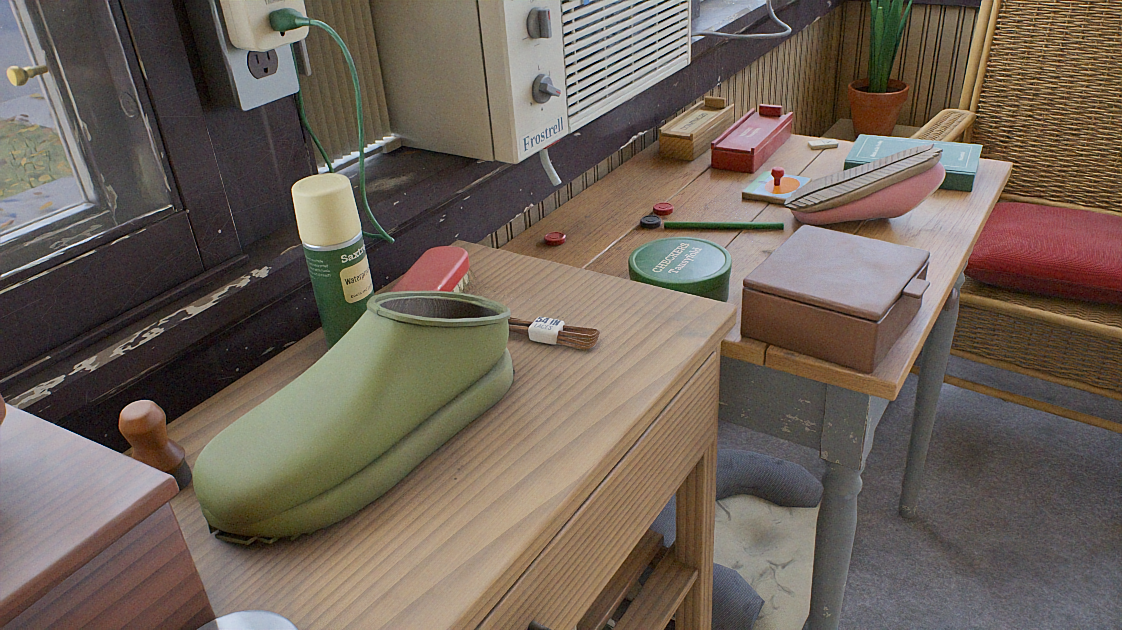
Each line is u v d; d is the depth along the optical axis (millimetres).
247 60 782
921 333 988
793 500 1677
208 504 615
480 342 712
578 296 910
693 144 1481
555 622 681
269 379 814
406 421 666
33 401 677
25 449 511
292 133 902
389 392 649
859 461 1015
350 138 1051
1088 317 1589
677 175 1446
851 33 2389
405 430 669
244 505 599
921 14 2271
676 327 844
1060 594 1566
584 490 670
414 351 665
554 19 1015
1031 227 1690
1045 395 2062
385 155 1091
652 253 1095
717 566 1512
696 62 1635
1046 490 1792
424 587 582
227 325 818
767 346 990
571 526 666
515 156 1016
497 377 741
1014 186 1956
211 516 617
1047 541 1674
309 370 674
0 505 469
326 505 621
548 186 1302
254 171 873
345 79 1014
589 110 1128
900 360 945
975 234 1192
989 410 2028
